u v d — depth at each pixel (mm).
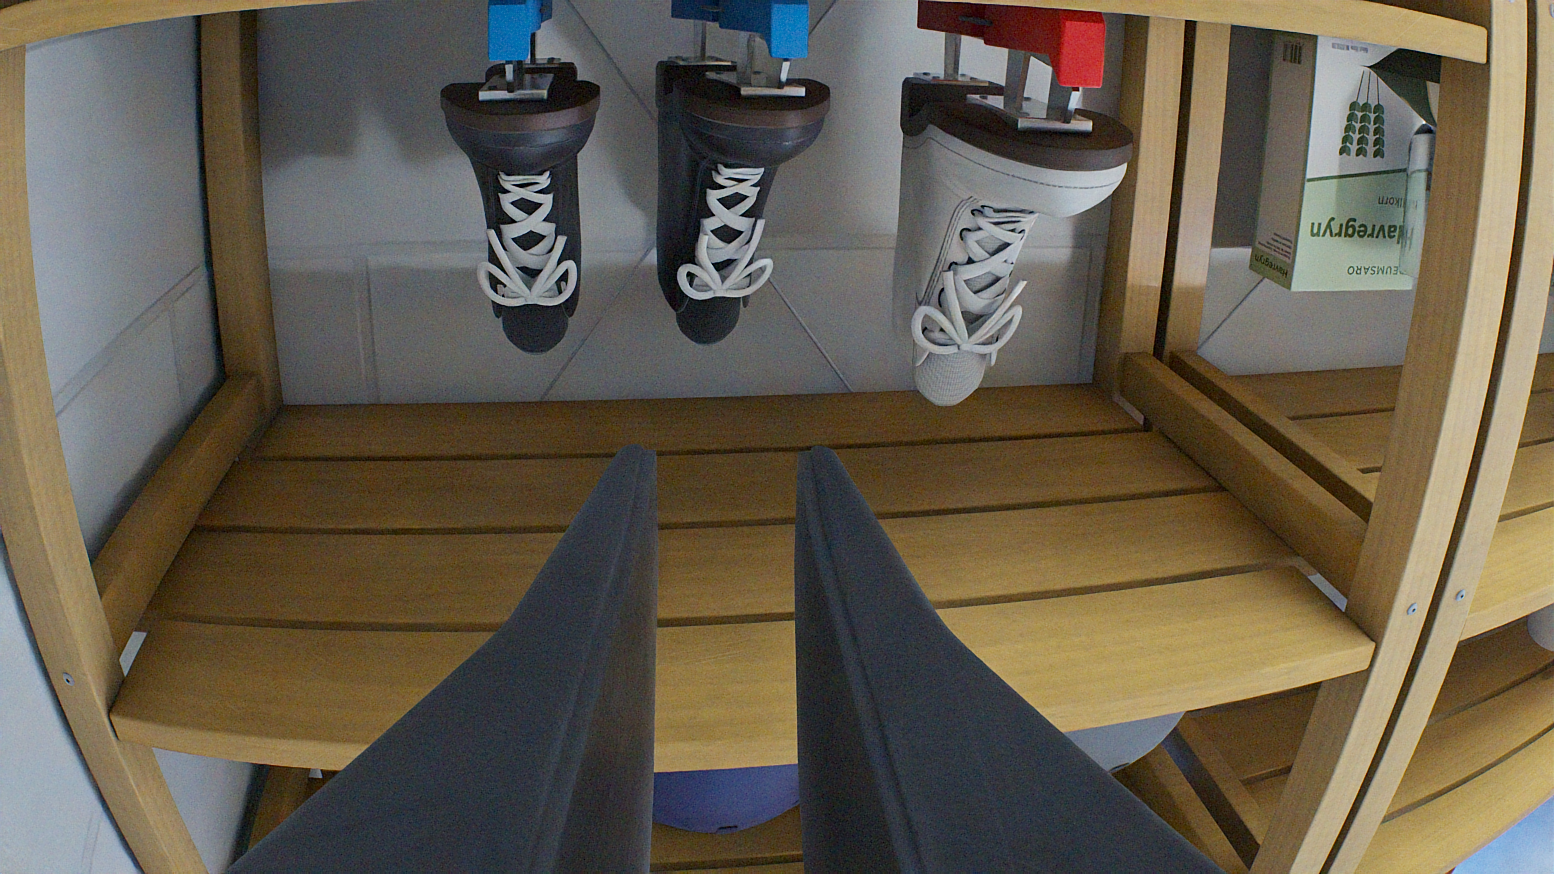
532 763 52
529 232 557
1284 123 845
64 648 415
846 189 873
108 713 435
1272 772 858
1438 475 510
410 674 513
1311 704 945
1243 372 985
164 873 462
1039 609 595
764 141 473
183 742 442
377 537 643
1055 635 569
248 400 764
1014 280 919
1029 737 55
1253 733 912
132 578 515
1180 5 416
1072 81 471
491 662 60
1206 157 862
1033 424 850
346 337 841
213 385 780
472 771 51
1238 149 919
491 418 829
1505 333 497
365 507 678
